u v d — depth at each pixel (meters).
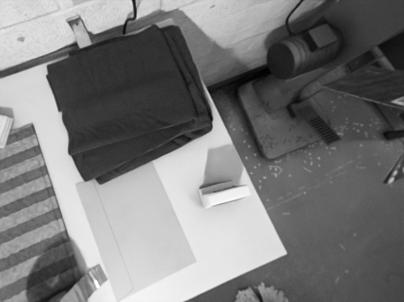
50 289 0.390
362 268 1.229
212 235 0.411
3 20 0.404
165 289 0.393
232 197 0.353
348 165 1.341
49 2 0.404
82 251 0.406
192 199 0.424
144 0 0.487
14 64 0.518
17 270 0.397
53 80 0.457
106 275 0.398
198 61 0.918
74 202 0.424
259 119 1.341
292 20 0.901
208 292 1.203
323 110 1.413
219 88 1.448
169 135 0.420
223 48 0.893
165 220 0.416
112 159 0.413
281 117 1.343
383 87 0.514
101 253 0.405
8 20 0.407
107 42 0.476
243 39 0.886
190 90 0.438
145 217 0.417
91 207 0.422
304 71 0.790
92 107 0.429
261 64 1.330
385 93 0.495
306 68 0.774
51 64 0.460
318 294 1.202
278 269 1.225
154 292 0.392
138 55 0.459
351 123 1.395
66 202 0.424
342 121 1.398
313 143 1.370
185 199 0.424
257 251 0.405
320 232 1.264
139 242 0.408
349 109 1.414
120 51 0.460
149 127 0.424
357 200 1.300
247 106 1.359
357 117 1.403
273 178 1.326
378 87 0.519
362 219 1.279
